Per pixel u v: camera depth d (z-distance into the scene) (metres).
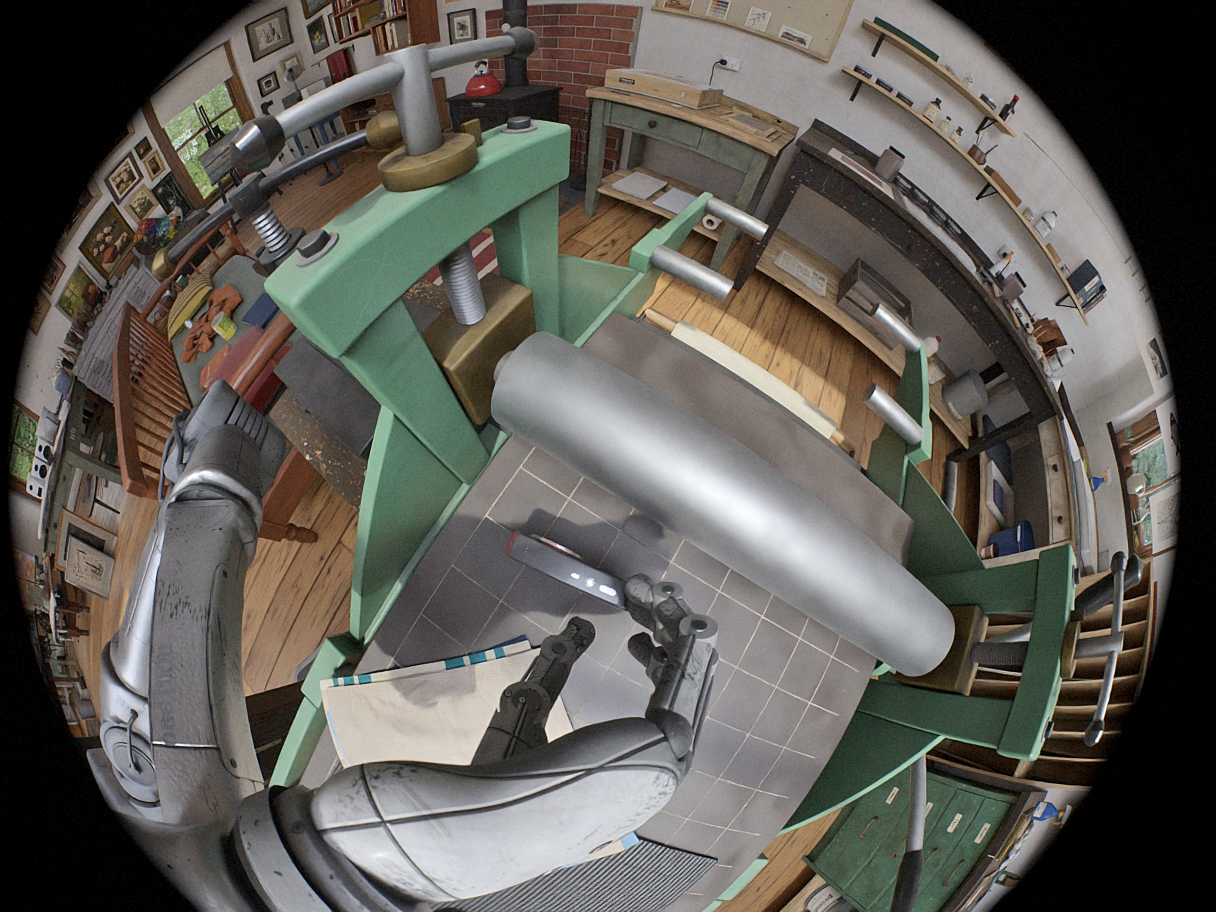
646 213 1.696
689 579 0.271
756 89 0.852
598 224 1.620
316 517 1.057
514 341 0.243
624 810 0.063
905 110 0.466
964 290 0.712
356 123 1.464
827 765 0.240
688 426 0.209
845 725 0.234
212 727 0.054
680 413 0.215
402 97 0.063
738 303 1.512
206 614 0.086
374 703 0.210
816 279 1.364
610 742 0.074
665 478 0.205
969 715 0.123
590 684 0.241
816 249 1.513
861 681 0.248
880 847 0.473
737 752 0.227
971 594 0.192
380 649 0.232
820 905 0.445
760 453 0.309
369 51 0.908
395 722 0.207
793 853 0.751
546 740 0.114
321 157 0.170
